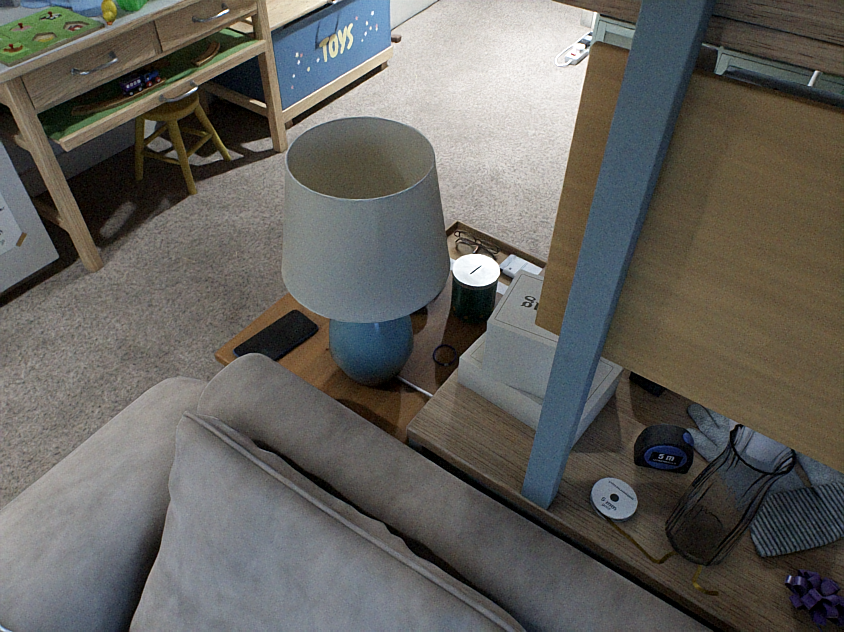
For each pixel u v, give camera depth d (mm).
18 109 1854
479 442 964
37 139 1932
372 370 1126
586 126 552
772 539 861
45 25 1921
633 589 785
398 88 3198
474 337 1278
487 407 1006
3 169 1971
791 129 463
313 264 921
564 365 698
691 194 534
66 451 1810
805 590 813
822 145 458
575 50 3394
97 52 1968
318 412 944
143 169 2711
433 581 712
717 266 558
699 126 498
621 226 555
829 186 471
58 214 2217
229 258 2351
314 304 963
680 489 917
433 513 848
